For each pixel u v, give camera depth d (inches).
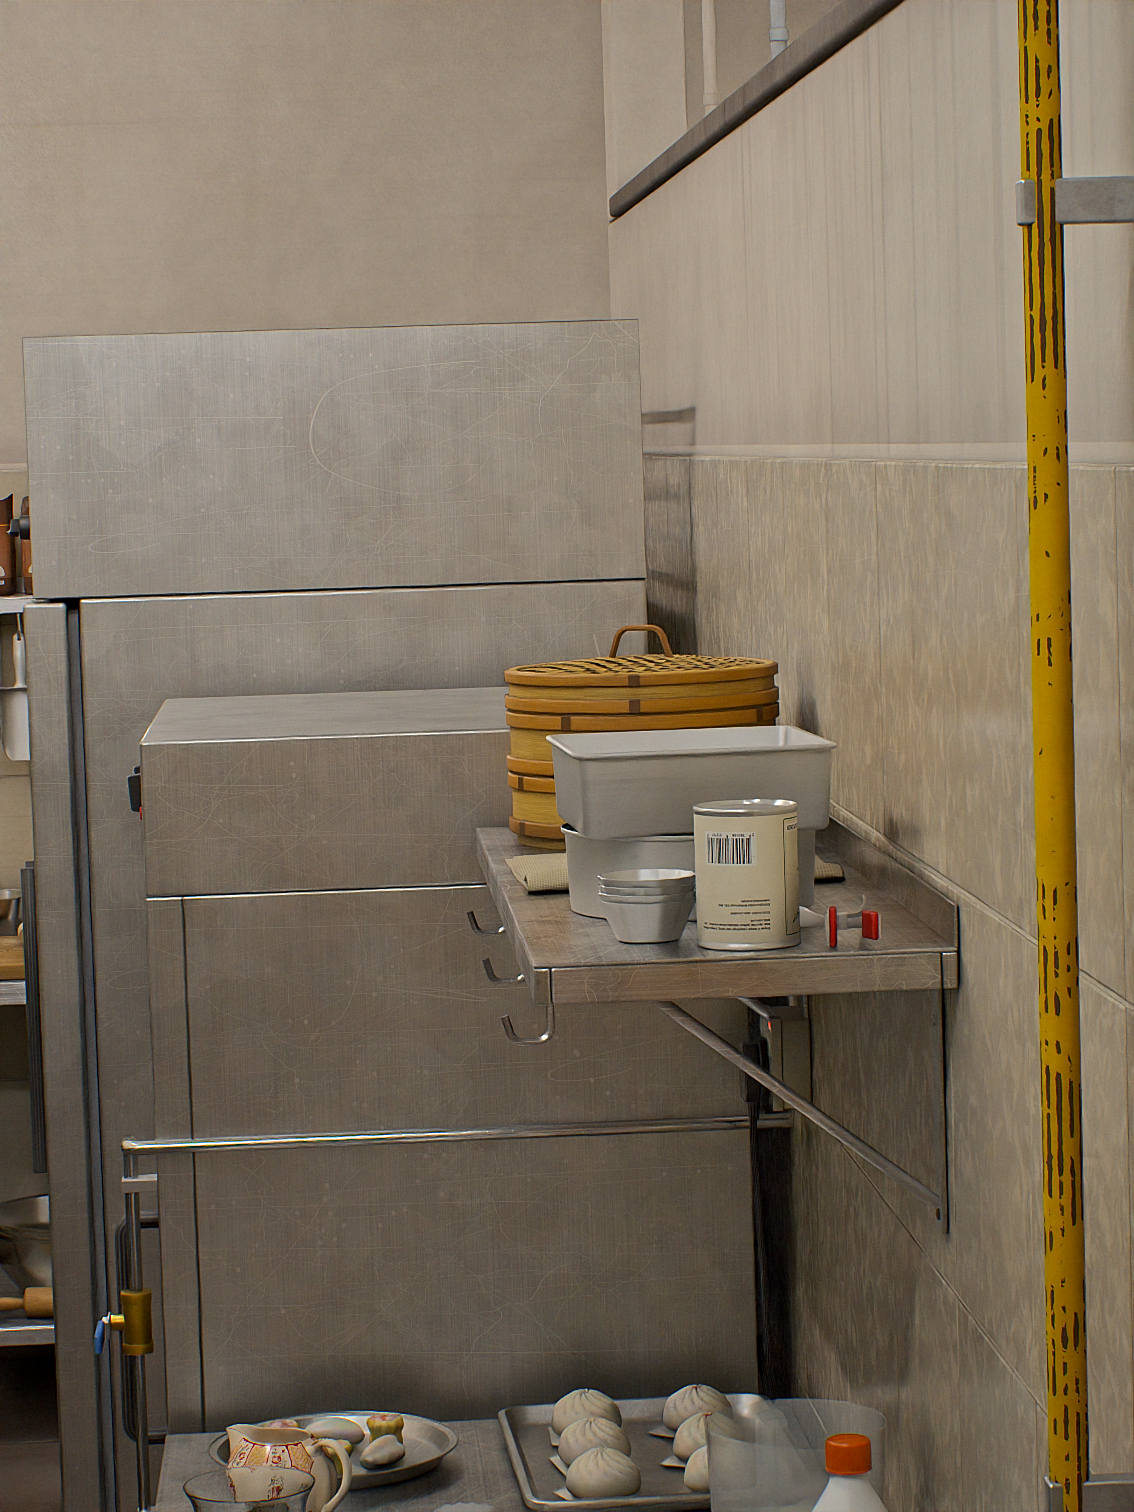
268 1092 144.38
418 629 173.68
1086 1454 81.22
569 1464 135.69
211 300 292.95
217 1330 144.98
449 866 144.15
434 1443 140.07
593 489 173.70
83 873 173.97
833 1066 133.09
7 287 291.87
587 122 293.74
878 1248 123.63
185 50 291.33
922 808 111.08
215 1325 144.96
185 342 171.97
